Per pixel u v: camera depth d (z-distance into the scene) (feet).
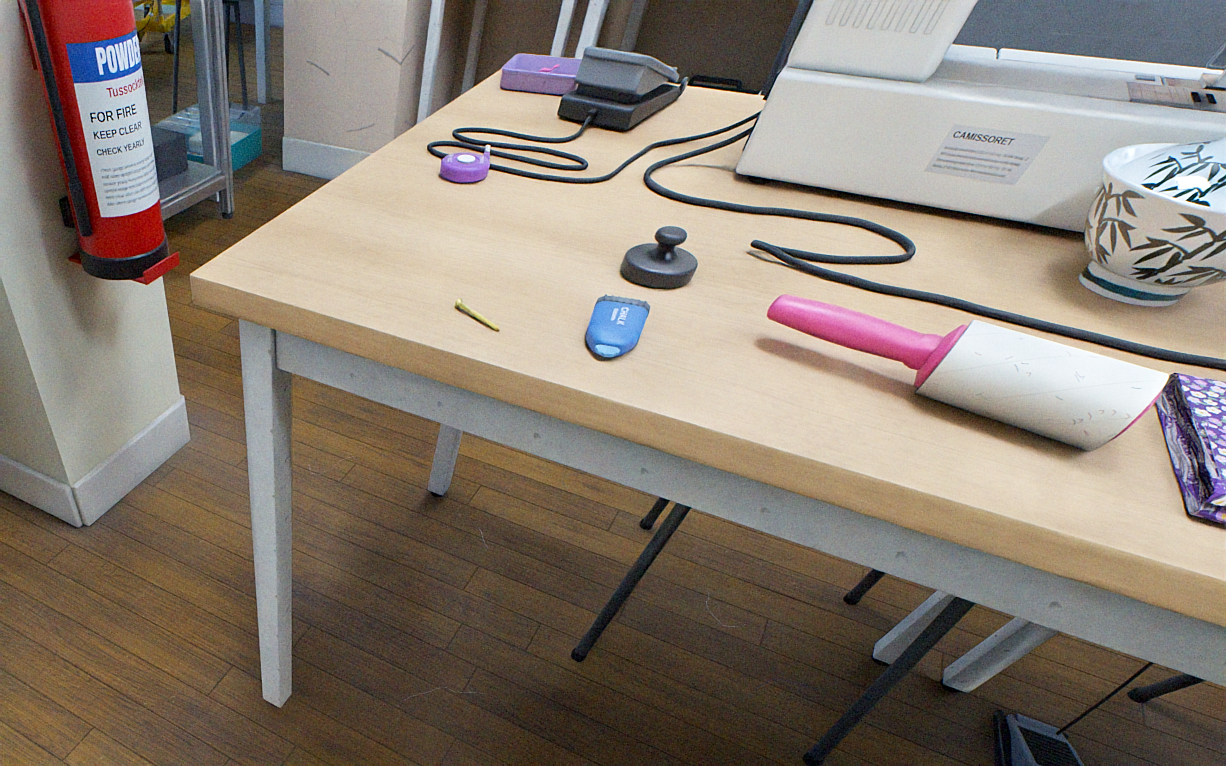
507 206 2.227
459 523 4.852
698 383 1.598
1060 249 1.957
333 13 7.510
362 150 8.320
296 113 8.448
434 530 4.815
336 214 2.221
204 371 6.115
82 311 4.071
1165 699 3.853
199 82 7.499
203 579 4.581
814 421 1.501
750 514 1.690
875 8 1.924
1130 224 1.647
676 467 1.711
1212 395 1.434
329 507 4.986
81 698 4.025
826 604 4.327
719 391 1.577
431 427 5.539
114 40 2.900
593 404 1.601
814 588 4.410
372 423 5.590
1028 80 1.969
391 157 2.514
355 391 2.096
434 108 8.557
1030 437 1.450
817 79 2.045
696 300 1.831
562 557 4.628
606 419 1.609
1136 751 3.664
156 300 4.555
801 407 1.533
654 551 3.441
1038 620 1.504
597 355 1.680
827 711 3.857
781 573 4.494
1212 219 1.533
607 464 1.807
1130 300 1.761
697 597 4.387
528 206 2.223
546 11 7.731
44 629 4.350
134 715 3.945
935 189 2.064
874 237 2.030
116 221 3.412
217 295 1.990
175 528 4.888
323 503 5.013
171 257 3.694
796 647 4.130
